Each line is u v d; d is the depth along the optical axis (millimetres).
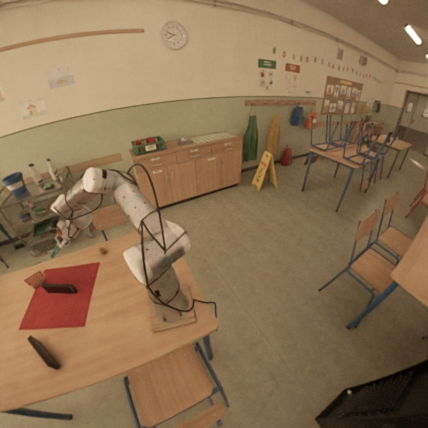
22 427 642
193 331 714
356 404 640
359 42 3422
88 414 817
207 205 2773
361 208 2630
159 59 2024
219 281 1737
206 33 2093
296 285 1662
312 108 3656
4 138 1557
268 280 1727
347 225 2324
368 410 535
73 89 1735
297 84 3231
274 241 2149
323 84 3560
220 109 2787
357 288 1566
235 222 2447
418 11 1616
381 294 980
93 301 802
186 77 2300
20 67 1336
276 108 3296
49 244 2092
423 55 3434
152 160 2231
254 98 2968
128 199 649
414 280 809
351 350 1133
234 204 2782
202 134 2863
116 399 923
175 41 1971
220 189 3093
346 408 675
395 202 1478
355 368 1024
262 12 2224
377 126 5259
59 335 647
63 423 738
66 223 927
